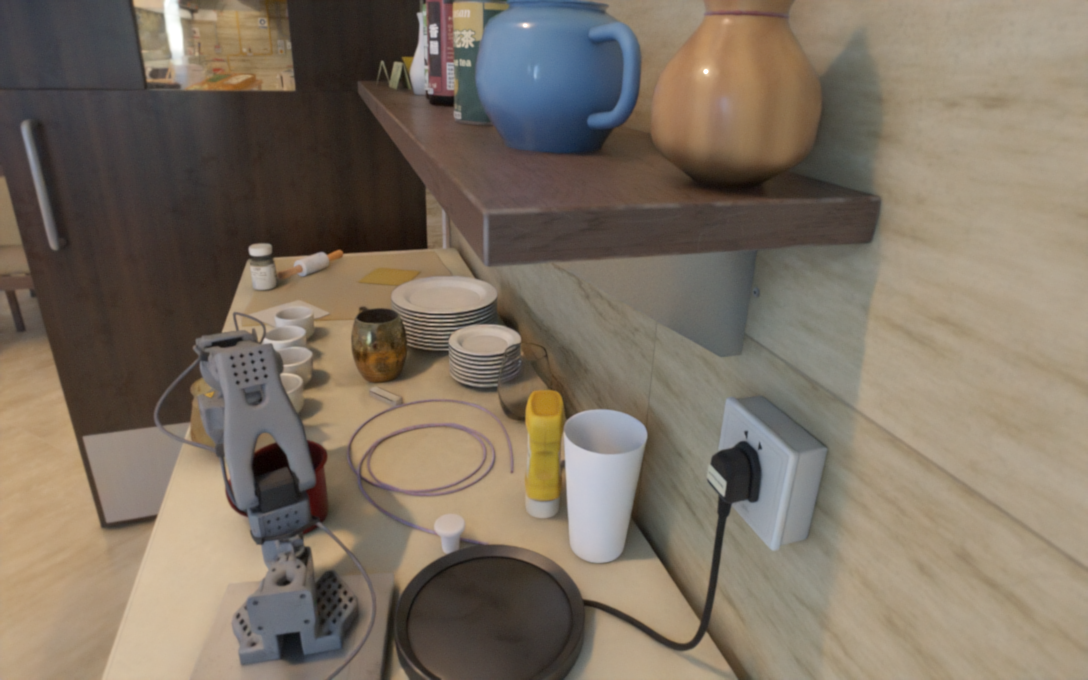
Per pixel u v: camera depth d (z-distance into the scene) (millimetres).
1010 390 327
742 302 534
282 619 533
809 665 499
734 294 529
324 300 1405
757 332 530
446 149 506
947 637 375
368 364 1041
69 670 1526
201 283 1827
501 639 589
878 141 394
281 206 1831
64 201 1637
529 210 324
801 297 475
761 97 351
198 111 1675
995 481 339
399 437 921
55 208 1635
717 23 367
